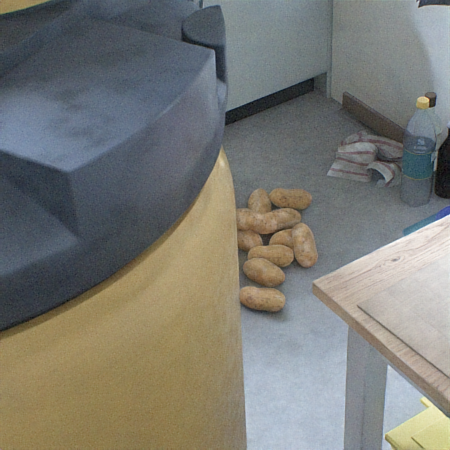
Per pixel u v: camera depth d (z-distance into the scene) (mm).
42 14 1405
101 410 1388
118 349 1366
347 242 2910
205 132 1375
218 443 1699
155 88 1296
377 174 3148
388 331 1569
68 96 1290
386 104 3254
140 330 1386
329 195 3079
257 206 2970
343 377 2522
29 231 1209
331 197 3071
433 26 2936
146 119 1242
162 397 1477
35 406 1318
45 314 1292
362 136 3208
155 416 1482
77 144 1208
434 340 1545
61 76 1328
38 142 1215
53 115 1258
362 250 2881
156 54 1360
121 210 1253
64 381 1328
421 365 1513
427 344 1539
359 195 3072
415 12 2978
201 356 1540
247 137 3331
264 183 3138
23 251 1199
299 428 2407
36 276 1211
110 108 1265
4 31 1373
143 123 1236
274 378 2530
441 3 2804
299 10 3221
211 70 1359
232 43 3141
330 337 2628
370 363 1709
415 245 1719
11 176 1225
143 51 1368
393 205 3029
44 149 1203
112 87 1302
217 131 1428
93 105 1272
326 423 2415
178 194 1358
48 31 1388
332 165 3189
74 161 1182
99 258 1271
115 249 1285
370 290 1641
